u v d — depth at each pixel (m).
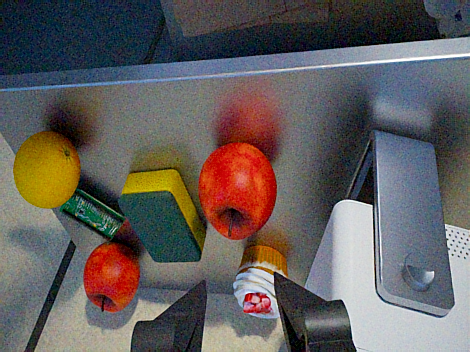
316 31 0.805
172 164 0.432
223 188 0.356
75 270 0.671
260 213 0.362
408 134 0.348
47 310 0.641
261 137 0.383
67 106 0.410
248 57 0.353
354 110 0.344
